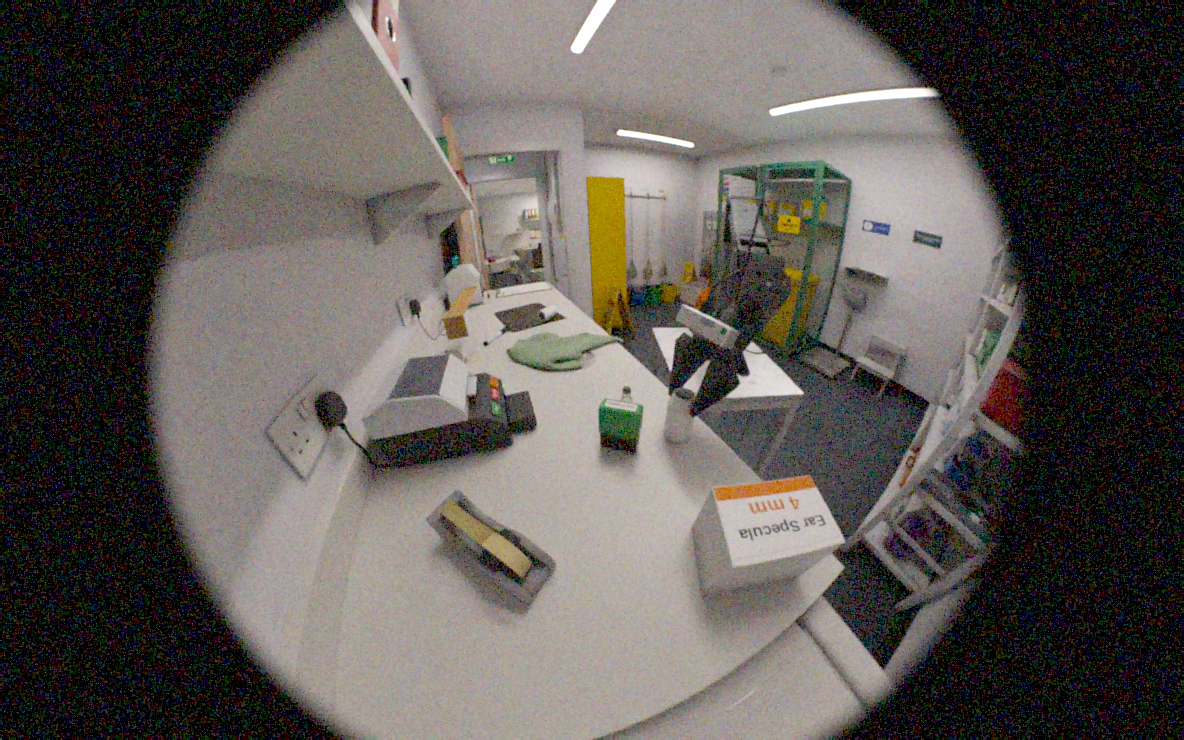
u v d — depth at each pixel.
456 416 0.364
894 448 1.182
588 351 0.721
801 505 0.197
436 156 0.353
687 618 0.194
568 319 0.957
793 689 0.121
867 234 1.646
